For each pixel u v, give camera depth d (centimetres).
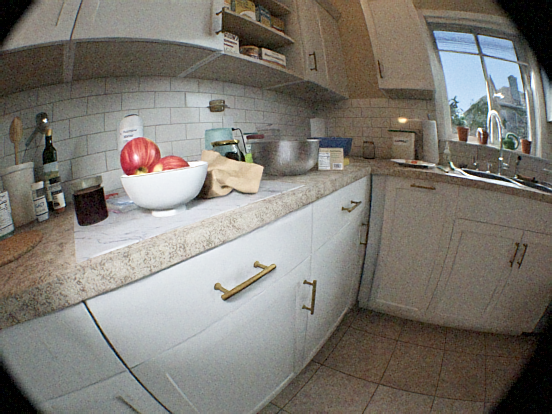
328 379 76.6
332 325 94.5
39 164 43.2
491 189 55.7
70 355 14.4
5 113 25.9
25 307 10.3
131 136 54.4
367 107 142.3
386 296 104.1
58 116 45.7
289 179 64.2
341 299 95.3
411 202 87.5
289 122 147.8
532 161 56.3
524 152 60.5
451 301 76.2
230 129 86.6
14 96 27.1
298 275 55.5
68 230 29.0
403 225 92.3
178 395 28.7
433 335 82.5
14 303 9.1
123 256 21.8
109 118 63.1
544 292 29.1
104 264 19.8
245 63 77.2
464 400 32.6
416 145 125.3
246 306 41.3
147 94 73.1
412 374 63.7
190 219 32.6
